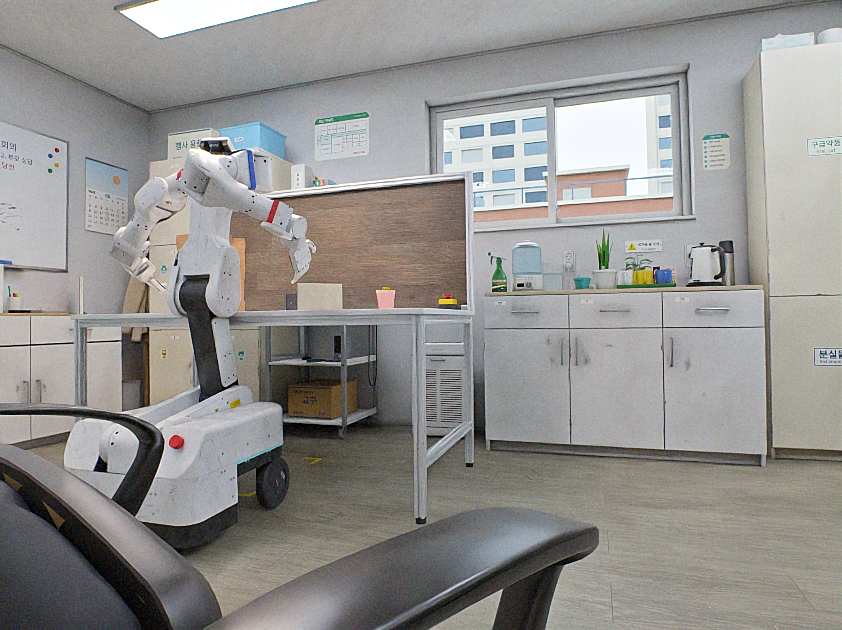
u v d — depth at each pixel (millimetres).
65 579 201
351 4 2785
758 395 2366
